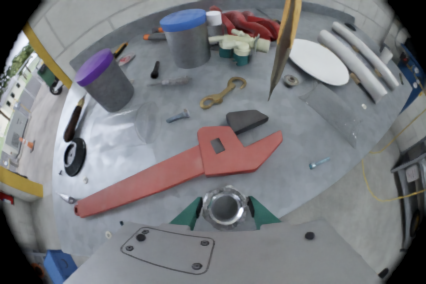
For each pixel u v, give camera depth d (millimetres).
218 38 230
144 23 355
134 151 206
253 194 169
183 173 174
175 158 182
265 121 198
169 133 212
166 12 349
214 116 217
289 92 225
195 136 207
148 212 169
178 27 179
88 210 161
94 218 166
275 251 58
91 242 148
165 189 174
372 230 657
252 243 67
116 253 51
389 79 204
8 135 1008
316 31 330
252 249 62
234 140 180
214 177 182
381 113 192
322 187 161
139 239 66
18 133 1470
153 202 174
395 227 526
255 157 169
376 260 456
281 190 167
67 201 163
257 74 246
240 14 277
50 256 466
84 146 216
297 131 196
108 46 362
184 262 54
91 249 142
